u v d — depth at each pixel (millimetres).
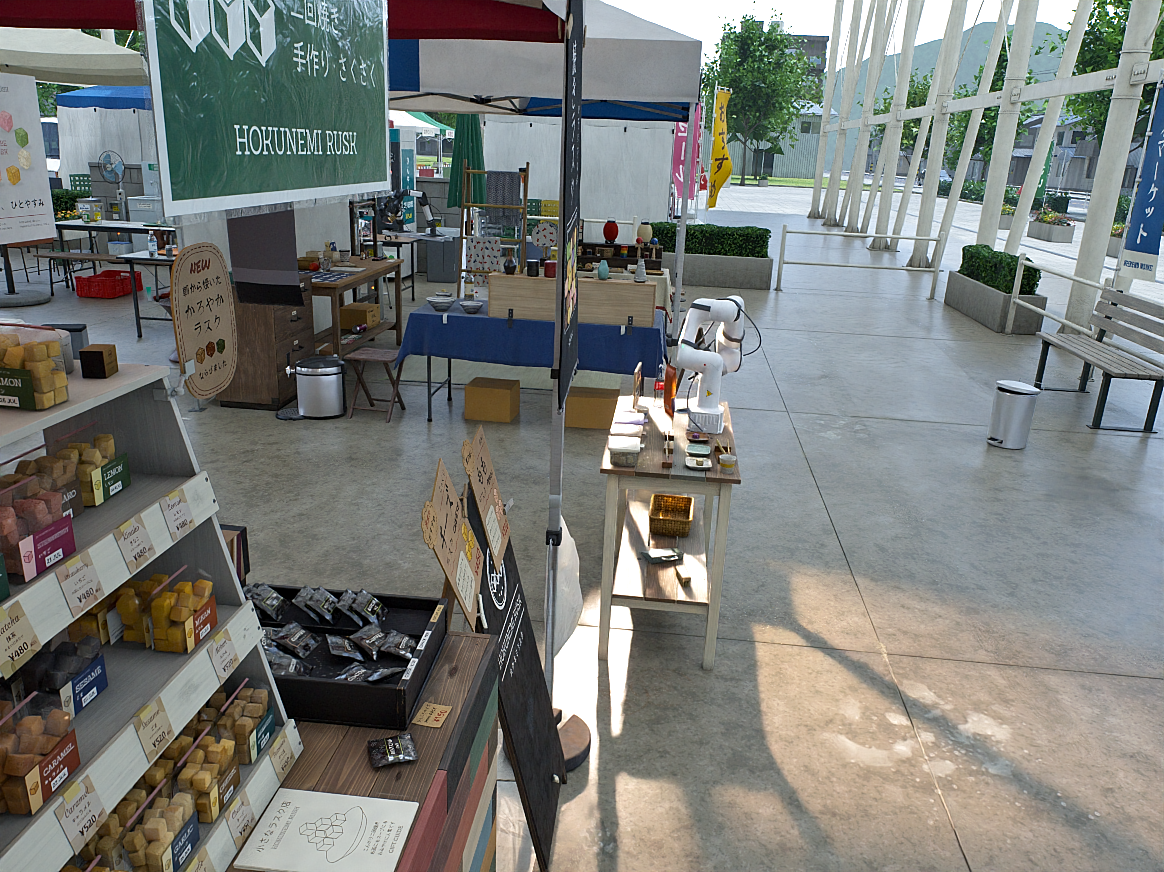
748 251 11697
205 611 1212
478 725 1590
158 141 437
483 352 5324
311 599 1636
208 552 1279
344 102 670
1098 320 6915
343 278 6243
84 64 7140
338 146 666
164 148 442
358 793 1298
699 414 3188
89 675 1059
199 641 1201
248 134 527
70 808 913
